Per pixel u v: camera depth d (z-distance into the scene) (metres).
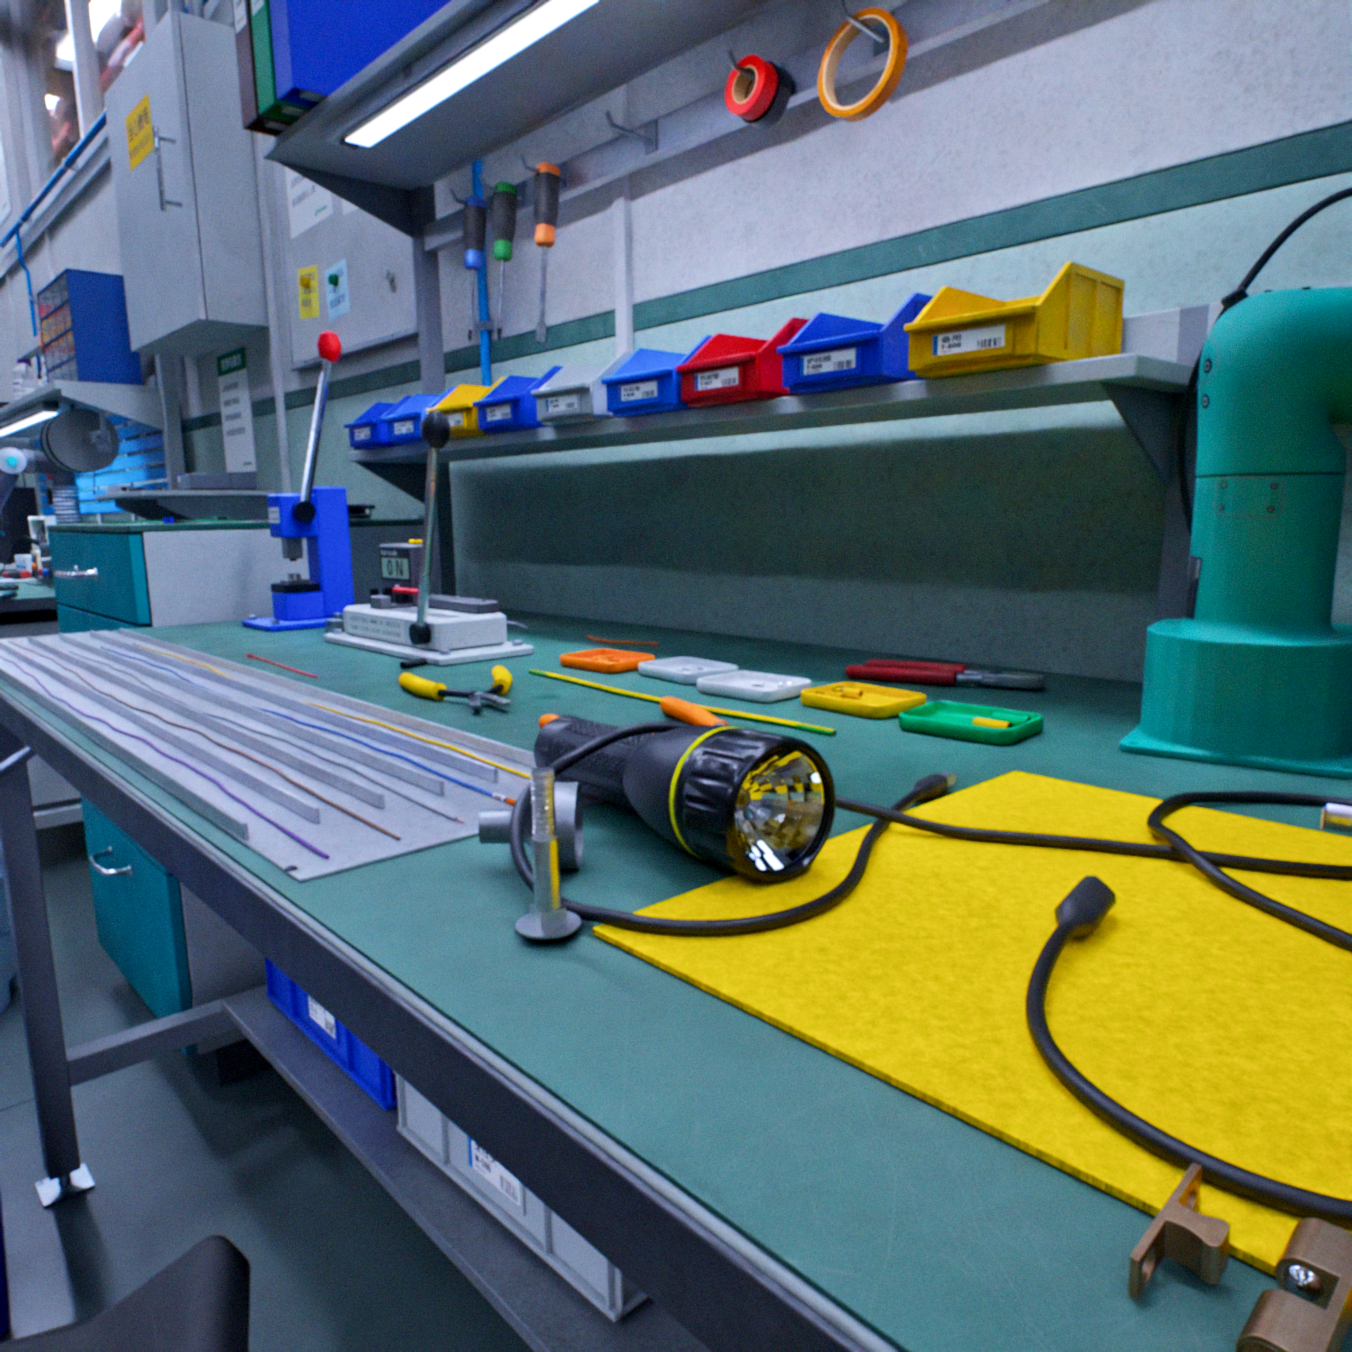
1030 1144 0.241
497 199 1.363
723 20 1.065
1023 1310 0.195
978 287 0.959
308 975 0.393
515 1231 1.001
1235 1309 0.195
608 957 0.353
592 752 0.468
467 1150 1.064
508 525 1.630
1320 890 0.394
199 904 1.590
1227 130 0.785
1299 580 0.583
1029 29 0.891
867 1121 0.256
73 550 1.746
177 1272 0.445
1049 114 0.887
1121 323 0.791
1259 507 0.583
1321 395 0.566
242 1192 1.405
